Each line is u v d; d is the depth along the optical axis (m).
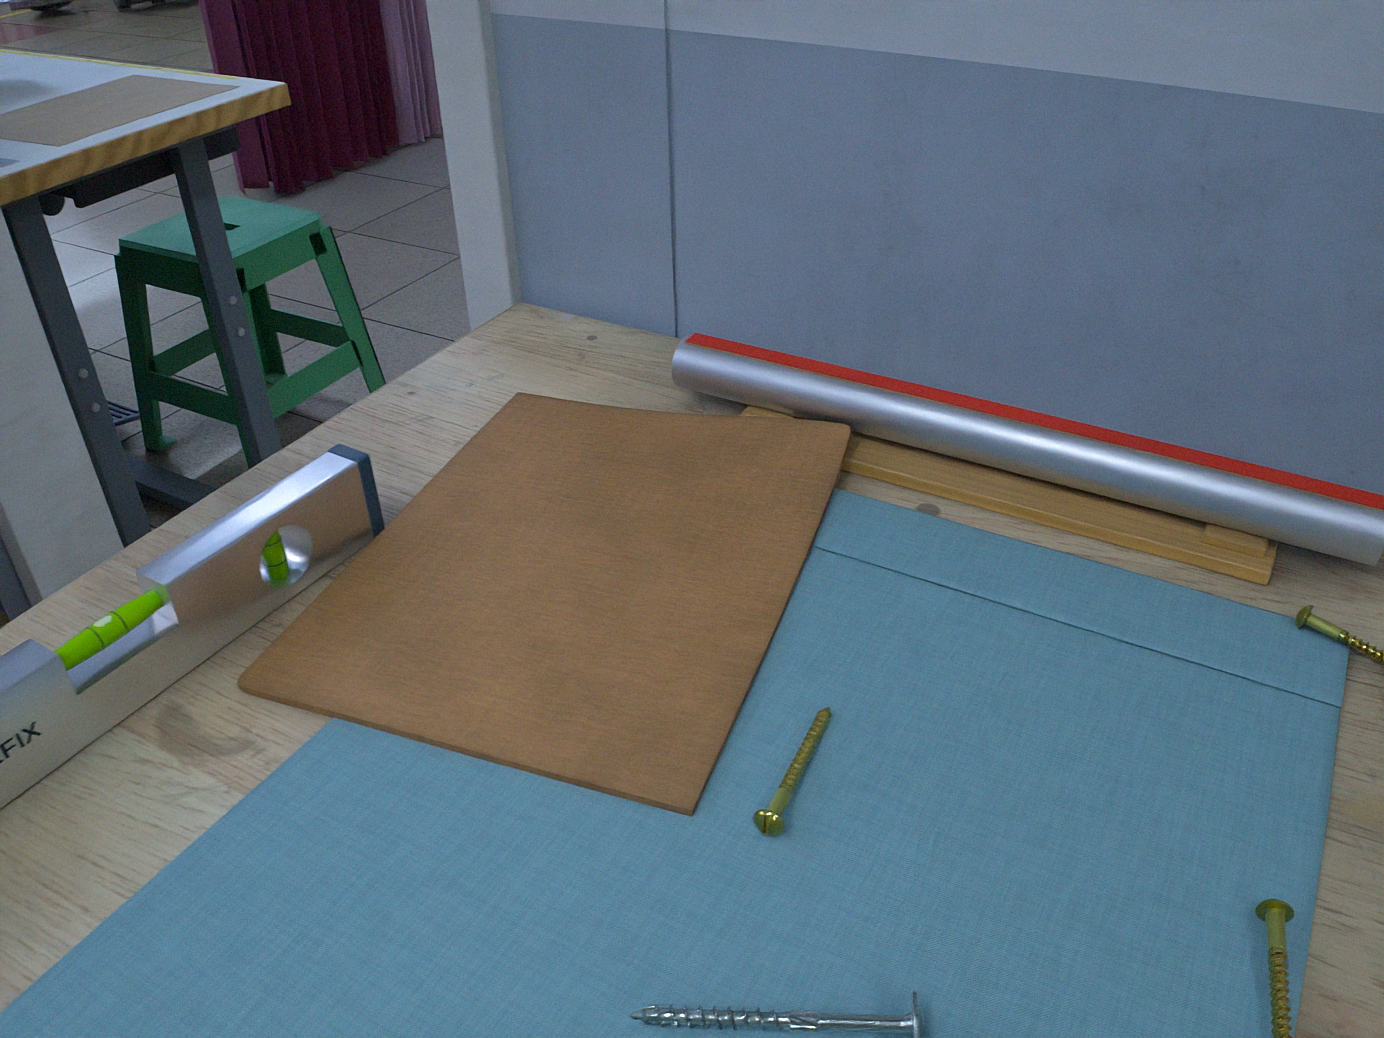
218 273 1.871
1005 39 0.580
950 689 0.485
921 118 0.624
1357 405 0.585
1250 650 0.498
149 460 2.284
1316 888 0.395
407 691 0.483
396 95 3.903
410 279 3.031
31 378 1.484
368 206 3.527
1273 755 0.449
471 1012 0.363
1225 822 0.421
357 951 0.383
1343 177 0.534
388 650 0.506
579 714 0.471
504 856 0.416
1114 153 0.582
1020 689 0.484
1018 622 0.520
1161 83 0.554
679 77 0.685
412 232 3.326
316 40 3.573
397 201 3.559
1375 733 0.458
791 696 0.483
